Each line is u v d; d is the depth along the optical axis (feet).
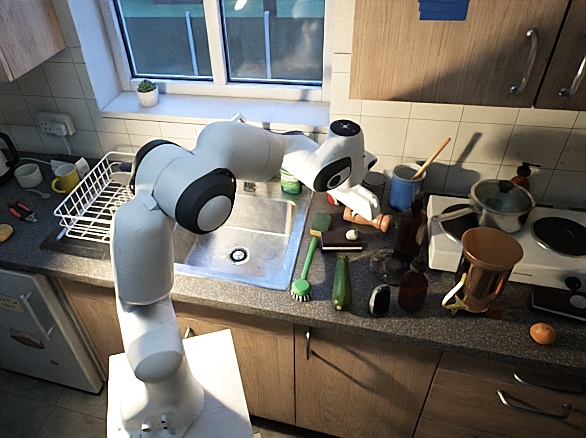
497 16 2.966
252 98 5.666
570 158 4.414
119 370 3.873
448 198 4.620
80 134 6.101
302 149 3.360
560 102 3.185
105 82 5.797
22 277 4.931
